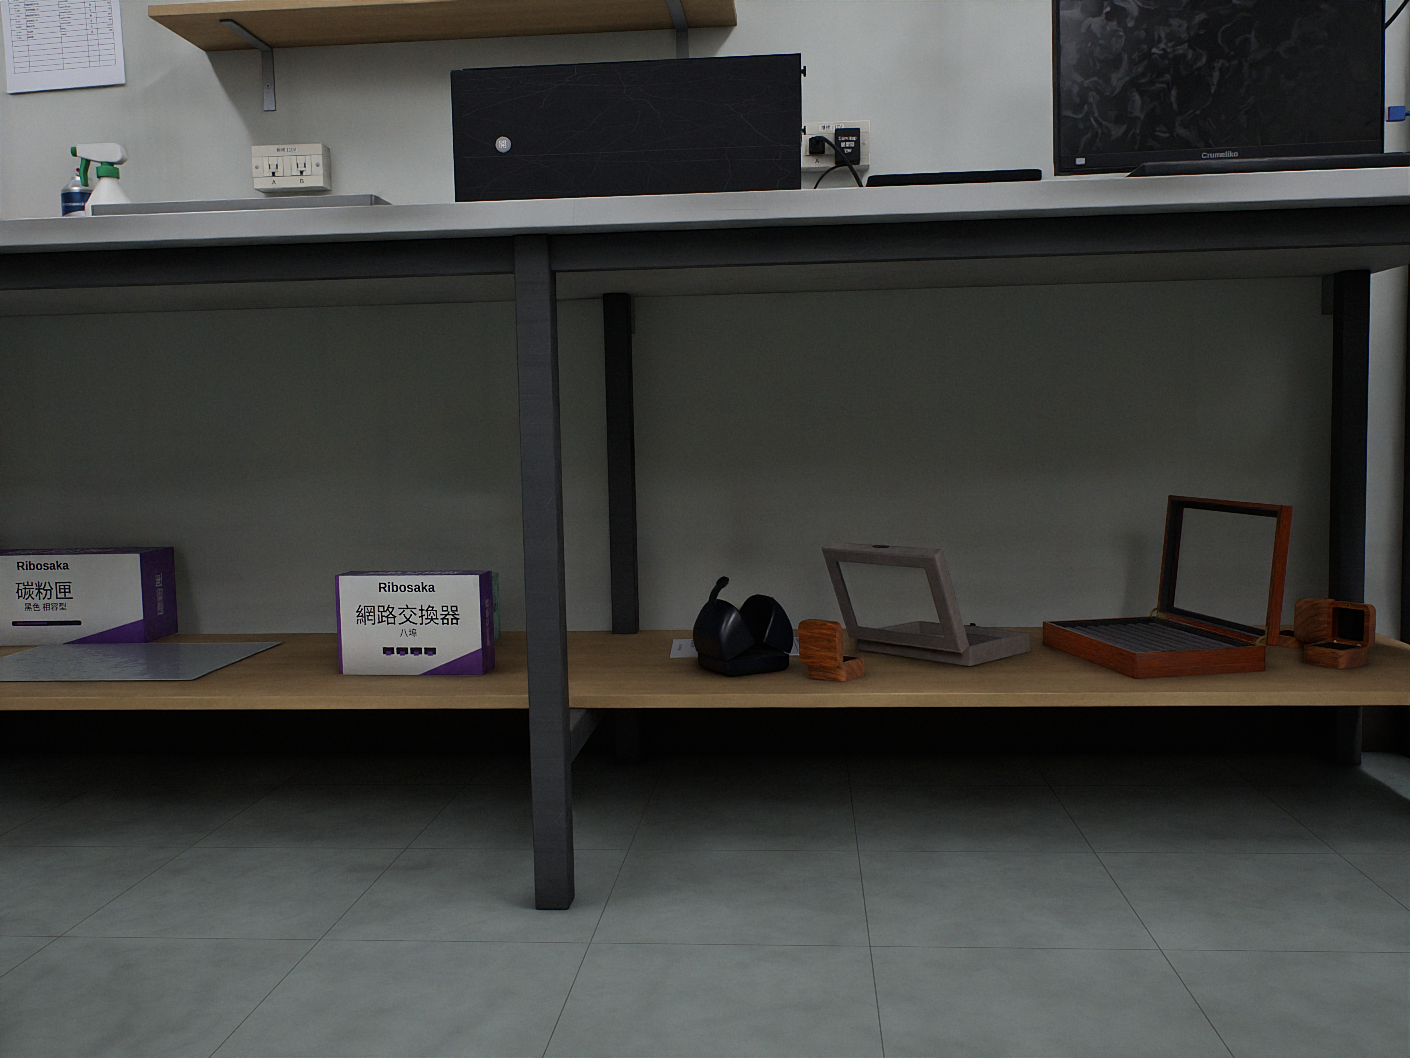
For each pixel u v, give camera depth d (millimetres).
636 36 2059
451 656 1733
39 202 2162
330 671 1784
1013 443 2062
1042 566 2074
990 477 2070
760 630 1786
